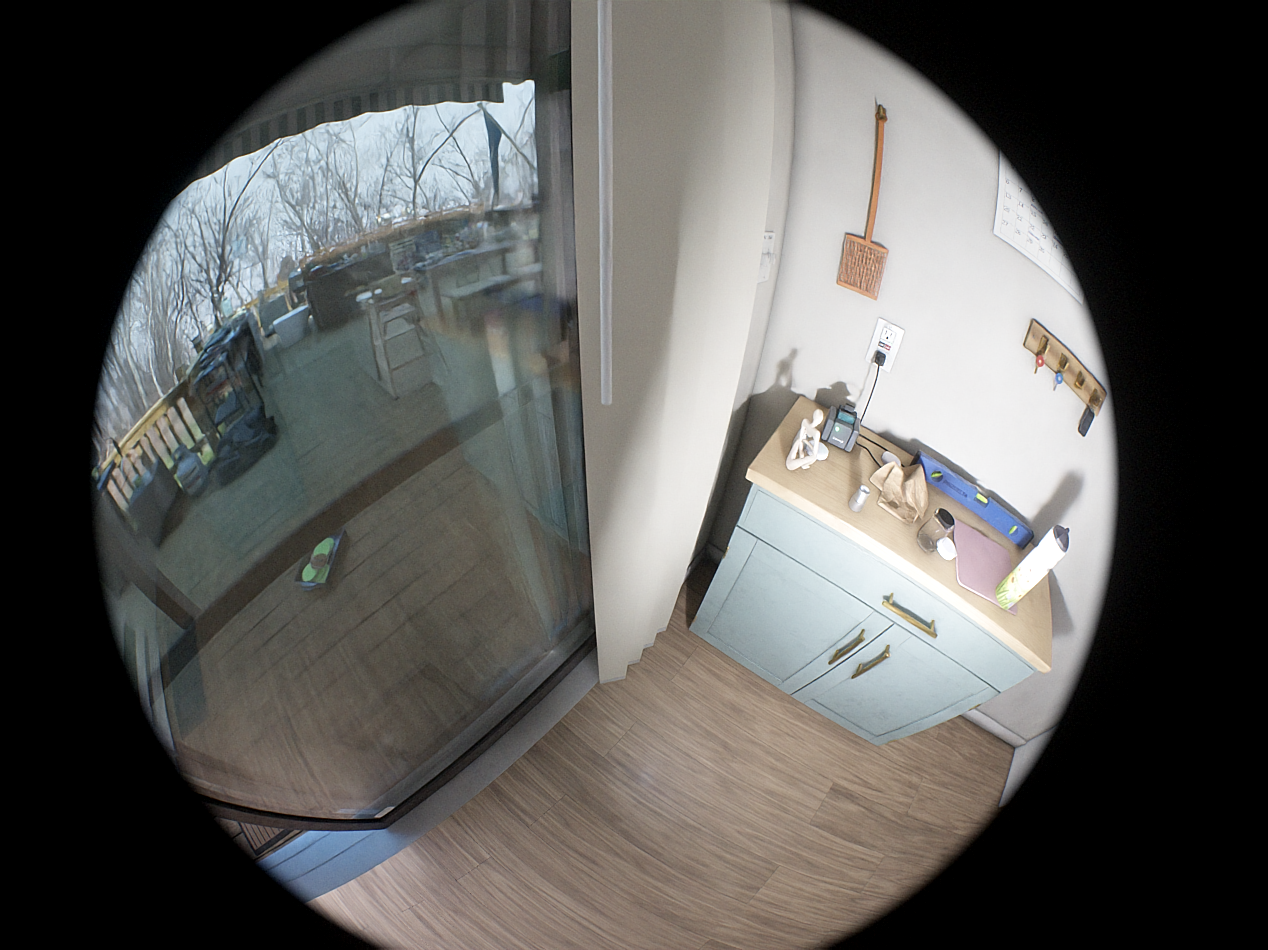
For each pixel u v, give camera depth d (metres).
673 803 0.845
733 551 0.843
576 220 0.240
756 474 0.660
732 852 0.686
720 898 0.555
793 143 0.483
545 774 0.924
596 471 0.436
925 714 0.599
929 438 0.654
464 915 0.483
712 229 0.301
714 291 0.397
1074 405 0.269
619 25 0.113
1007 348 0.390
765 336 0.849
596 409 0.375
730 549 0.847
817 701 0.928
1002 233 0.259
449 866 0.630
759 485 0.668
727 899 0.547
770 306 0.782
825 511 0.588
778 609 0.846
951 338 0.499
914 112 0.232
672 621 1.327
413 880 0.551
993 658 0.388
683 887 0.609
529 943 0.427
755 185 0.337
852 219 0.521
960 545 0.497
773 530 0.718
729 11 0.121
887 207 0.444
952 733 0.765
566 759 0.965
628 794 0.876
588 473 0.435
